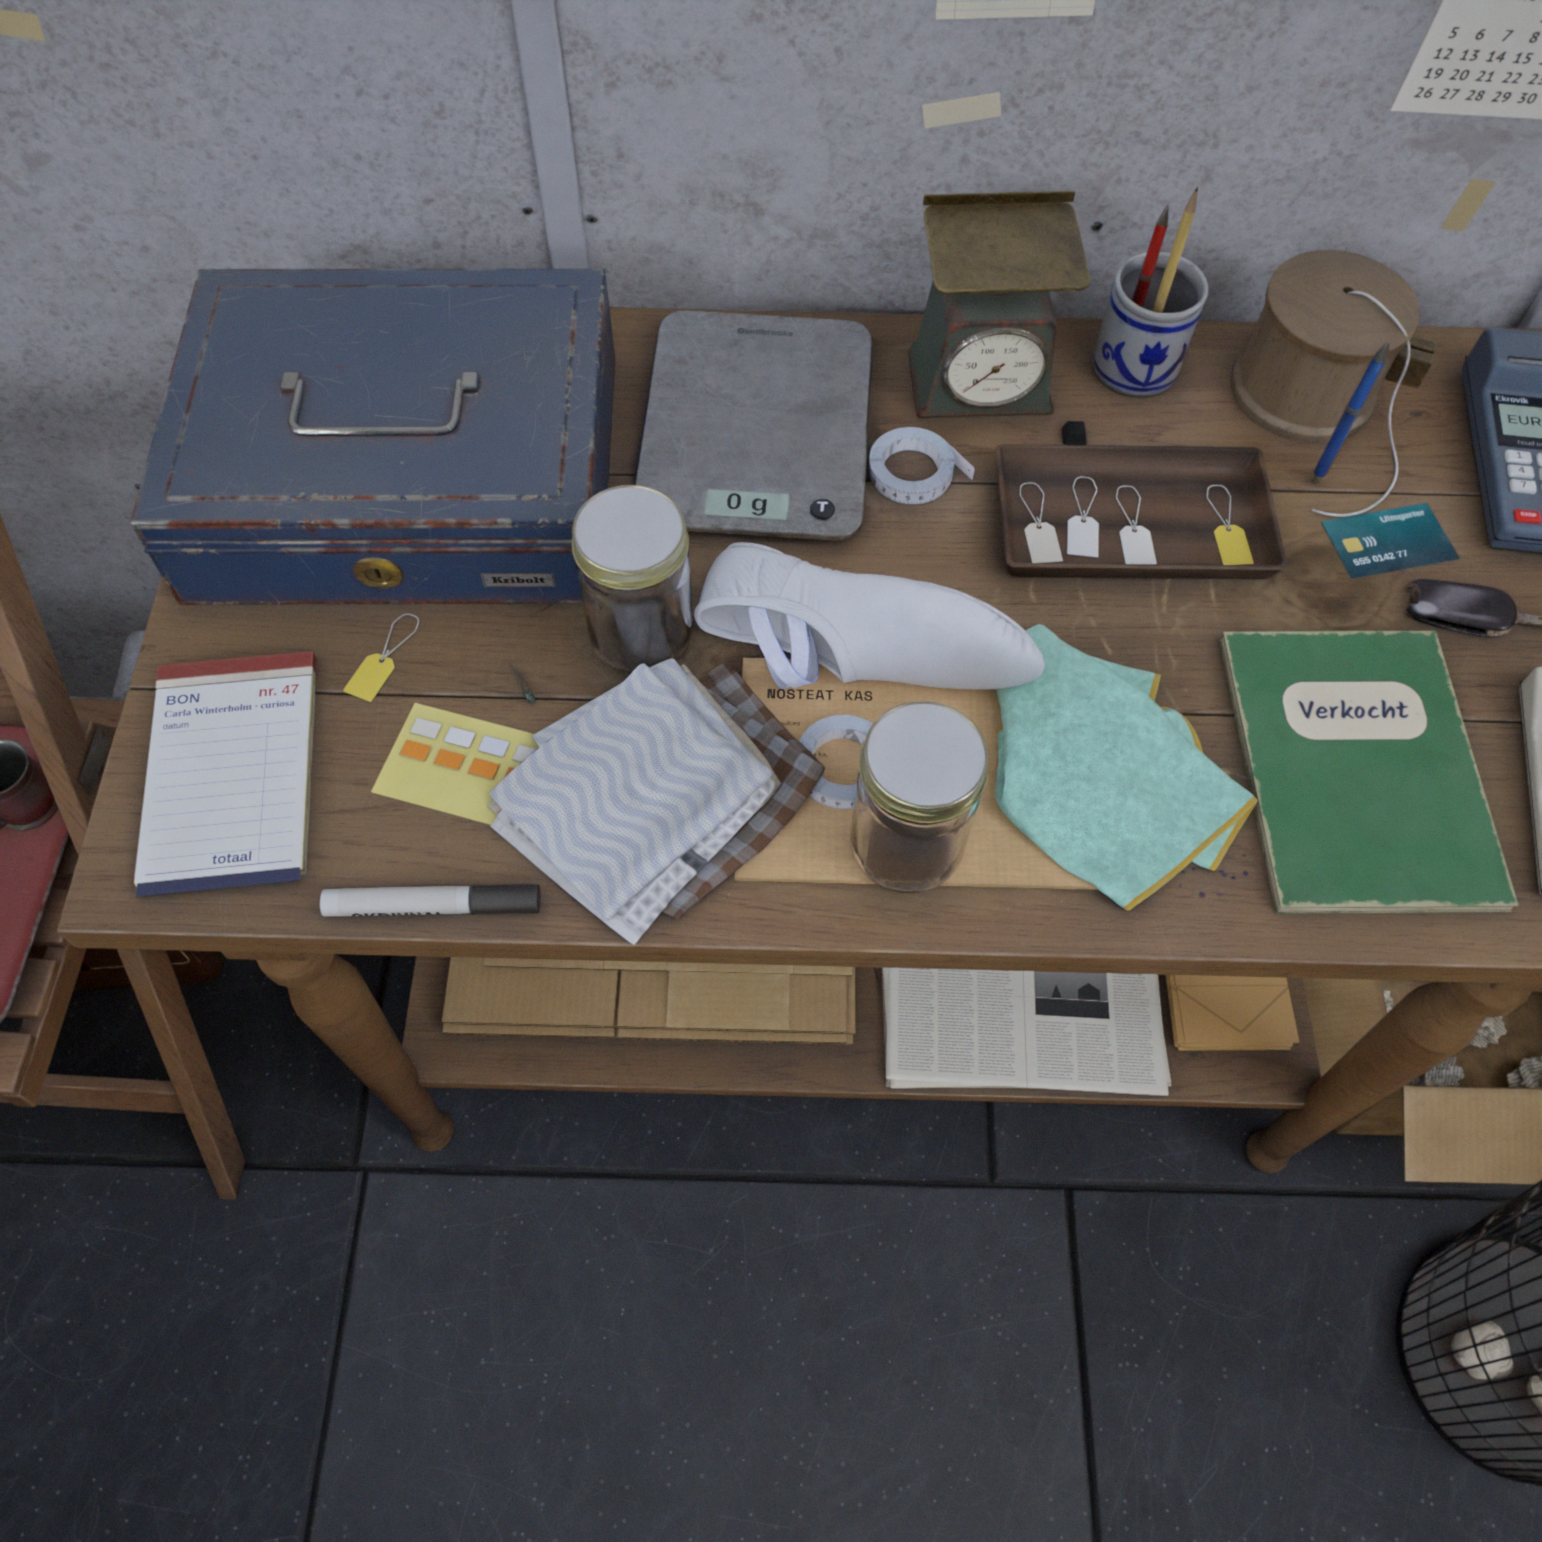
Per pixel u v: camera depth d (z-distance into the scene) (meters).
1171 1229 1.521
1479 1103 1.406
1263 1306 1.483
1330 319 1.002
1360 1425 1.427
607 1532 1.374
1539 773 0.912
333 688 0.954
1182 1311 1.480
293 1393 1.433
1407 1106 1.405
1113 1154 1.560
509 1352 1.454
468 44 0.963
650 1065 1.400
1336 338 0.998
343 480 0.925
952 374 1.040
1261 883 0.888
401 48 0.967
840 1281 1.491
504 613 0.986
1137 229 1.085
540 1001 1.407
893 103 0.995
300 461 0.933
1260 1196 1.539
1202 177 1.042
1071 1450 1.413
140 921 0.868
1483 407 1.056
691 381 1.073
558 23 0.949
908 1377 1.445
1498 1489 1.400
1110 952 0.864
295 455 0.935
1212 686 0.961
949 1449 1.413
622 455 1.059
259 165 1.052
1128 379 1.077
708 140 1.025
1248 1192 1.549
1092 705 0.919
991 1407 1.432
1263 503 1.021
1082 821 0.891
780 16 0.941
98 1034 1.617
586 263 1.120
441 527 0.915
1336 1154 1.562
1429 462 1.063
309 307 1.004
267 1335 1.460
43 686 1.080
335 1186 1.536
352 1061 1.245
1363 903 0.871
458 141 1.030
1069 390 1.096
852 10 0.936
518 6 0.934
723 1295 1.483
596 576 0.864
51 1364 1.444
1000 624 0.876
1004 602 0.995
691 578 1.003
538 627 0.980
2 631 1.031
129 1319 1.466
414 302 1.008
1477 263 1.105
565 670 0.963
